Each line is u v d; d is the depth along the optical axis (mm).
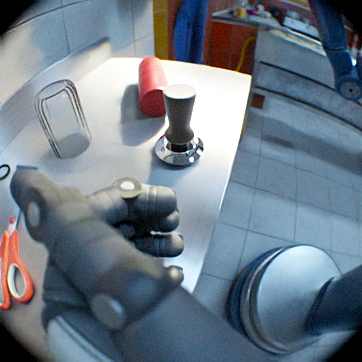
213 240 1152
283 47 898
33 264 173
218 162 267
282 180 1421
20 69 268
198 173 255
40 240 66
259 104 1949
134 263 60
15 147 289
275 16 3182
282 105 2081
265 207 1283
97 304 51
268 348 602
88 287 56
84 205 79
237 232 1180
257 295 708
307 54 860
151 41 720
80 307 67
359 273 469
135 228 150
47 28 276
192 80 411
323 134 1810
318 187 1385
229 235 1170
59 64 352
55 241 61
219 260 1078
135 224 147
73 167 259
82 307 67
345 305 427
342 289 515
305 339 549
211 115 330
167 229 149
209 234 207
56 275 71
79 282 57
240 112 339
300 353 681
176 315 51
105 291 51
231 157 273
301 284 715
